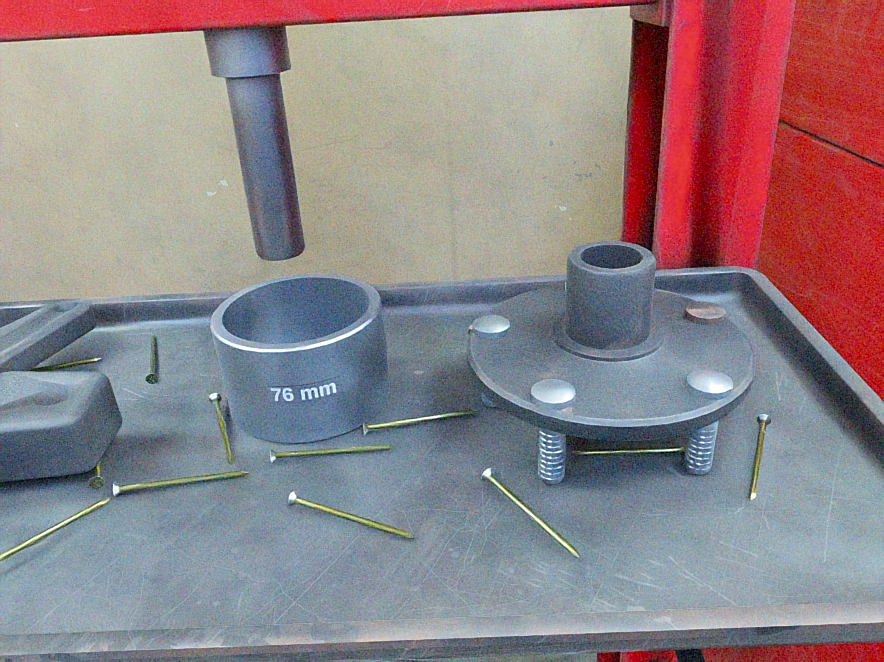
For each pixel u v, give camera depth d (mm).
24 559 307
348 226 948
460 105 880
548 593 277
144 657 244
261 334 414
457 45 850
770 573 280
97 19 433
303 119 888
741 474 330
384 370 387
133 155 908
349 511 322
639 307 325
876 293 559
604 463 342
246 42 448
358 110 883
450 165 913
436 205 936
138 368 443
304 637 243
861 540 292
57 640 247
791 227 695
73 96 876
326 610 276
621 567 286
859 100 570
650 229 574
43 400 349
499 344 355
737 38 424
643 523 306
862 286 578
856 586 272
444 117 887
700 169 458
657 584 278
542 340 353
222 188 926
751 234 477
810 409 370
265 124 479
